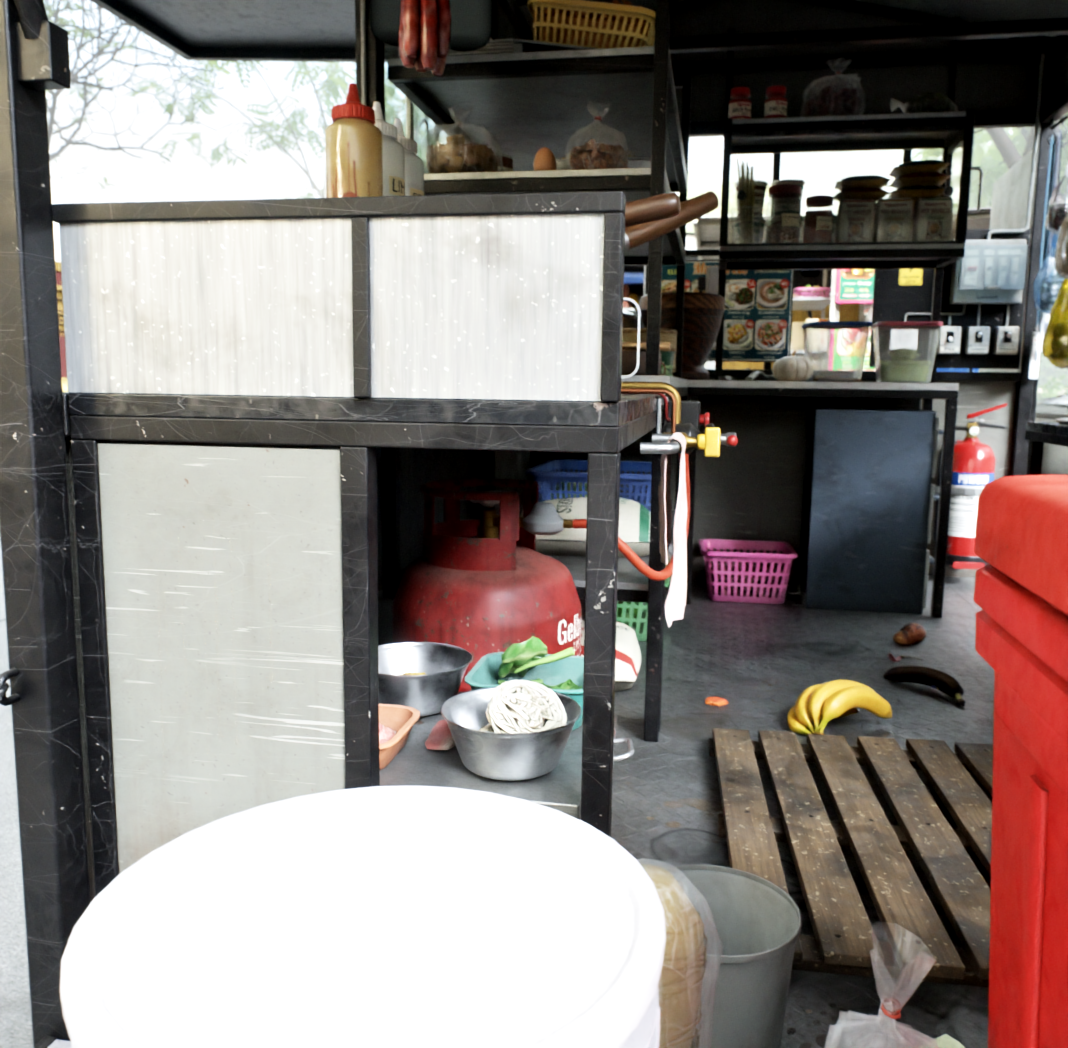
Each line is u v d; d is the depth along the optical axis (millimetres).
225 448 851
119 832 924
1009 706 549
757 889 931
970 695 1951
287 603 860
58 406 859
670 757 1604
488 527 1482
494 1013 429
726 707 1858
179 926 494
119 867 929
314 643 861
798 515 2938
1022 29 2193
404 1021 423
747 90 2606
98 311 851
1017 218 3331
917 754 1554
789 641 2346
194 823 908
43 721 864
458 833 600
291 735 877
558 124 2002
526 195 765
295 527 849
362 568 839
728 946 950
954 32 2219
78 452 873
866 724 1774
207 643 880
